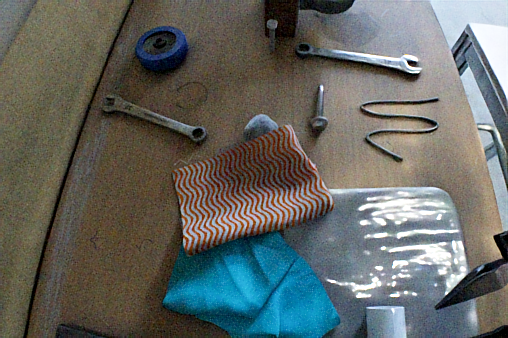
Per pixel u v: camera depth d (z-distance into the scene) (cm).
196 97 49.1
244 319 33.4
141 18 59.0
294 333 32.5
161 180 43.1
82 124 49.5
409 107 46.1
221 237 35.8
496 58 47.2
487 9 178.3
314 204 38.0
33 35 36.2
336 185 41.3
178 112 48.0
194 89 49.9
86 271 38.1
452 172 41.0
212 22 56.8
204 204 40.9
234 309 32.3
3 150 33.0
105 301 36.4
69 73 44.9
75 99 47.1
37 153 39.1
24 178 36.8
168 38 51.7
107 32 54.9
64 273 38.1
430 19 54.7
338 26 54.5
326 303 34.5
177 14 58.6
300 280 36.0
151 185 42.9
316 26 54.8
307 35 53.8
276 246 37.1
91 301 36.4
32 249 38.3
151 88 50.6
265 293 33.4
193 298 33.7
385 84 48.2
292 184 41.1
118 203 42.0
